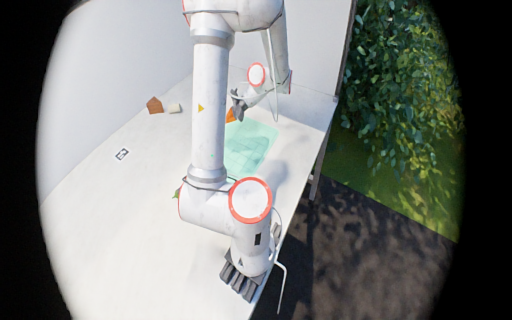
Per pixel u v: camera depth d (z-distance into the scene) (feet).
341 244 5.045
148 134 3.585
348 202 5.811
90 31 2.804
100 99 3.286
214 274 2.058
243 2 1.289
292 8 3.684
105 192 2.782
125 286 1.976
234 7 1.321
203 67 1.473
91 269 2.072
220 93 1.553
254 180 1.727
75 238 2.311
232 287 1.901
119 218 2.505
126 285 1.983
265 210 1.540
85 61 2.877
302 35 3.842
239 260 1.929
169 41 4.250
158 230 2.392
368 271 4.563
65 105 2.764
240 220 1.496
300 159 3.026
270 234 1.938
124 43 3.393
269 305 4.286
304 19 3.666
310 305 4.231
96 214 2.546
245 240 1.637
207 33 1.384
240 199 1.612
